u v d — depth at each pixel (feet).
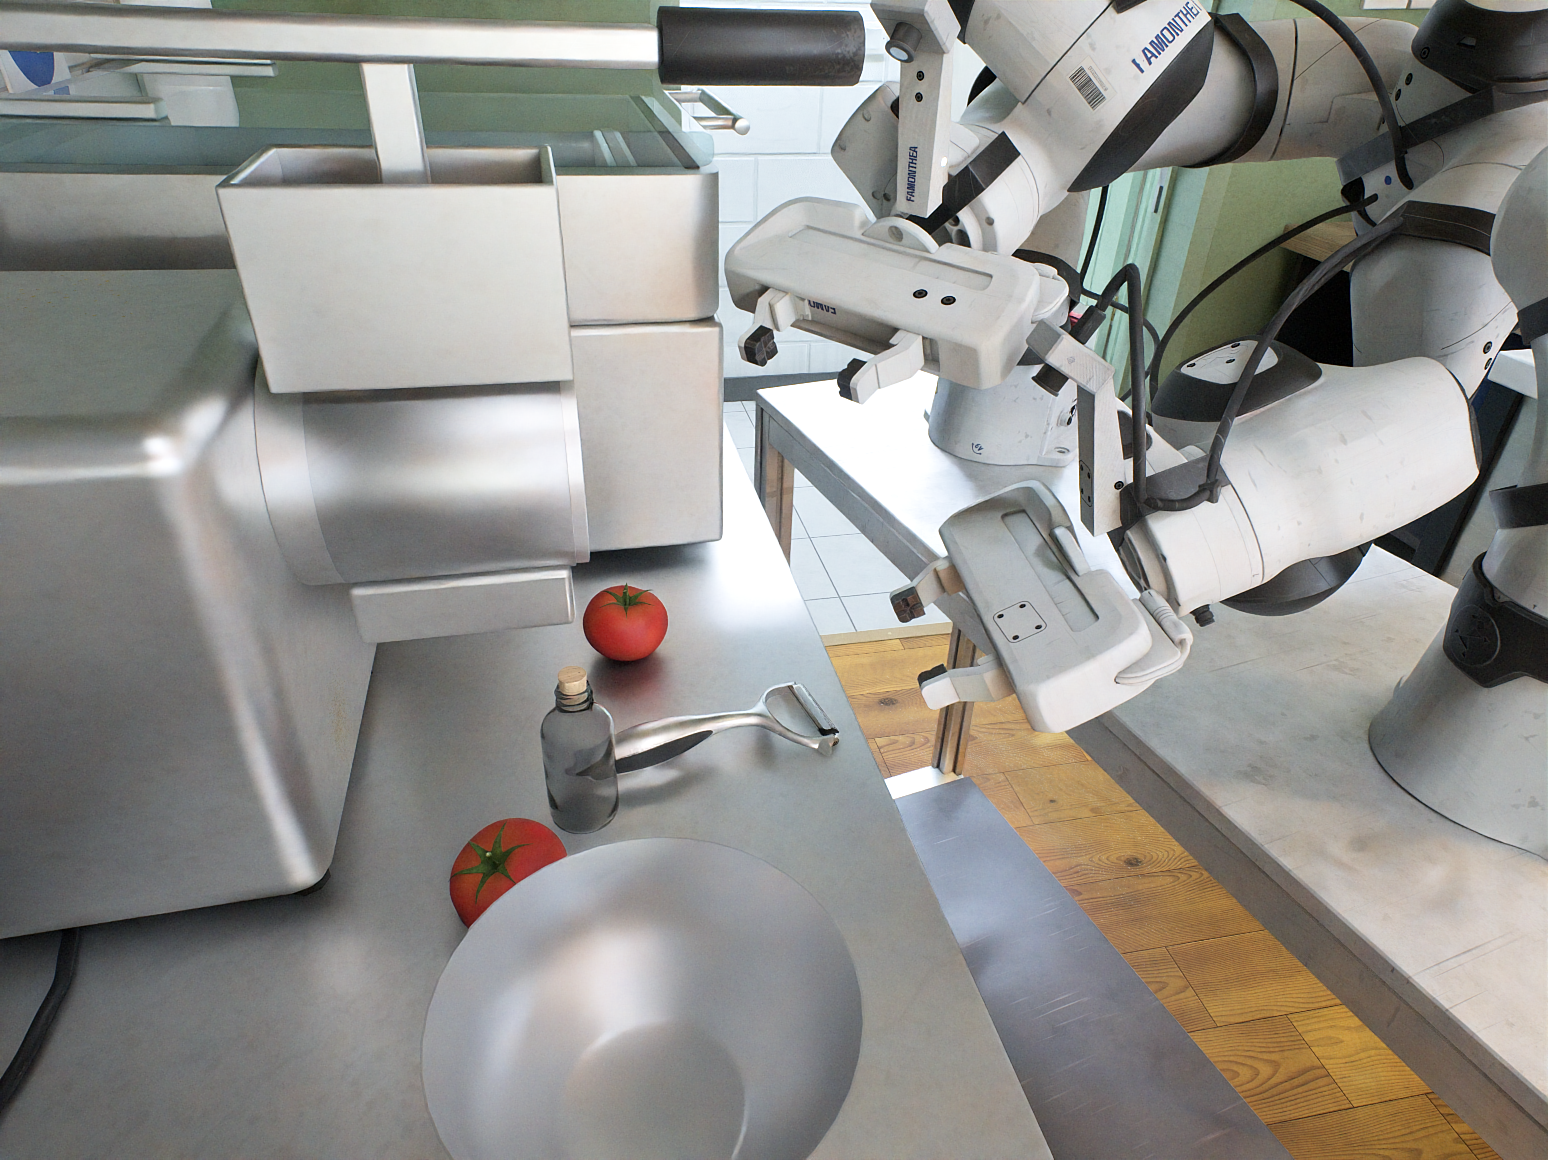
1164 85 1.783
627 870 1.514
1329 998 4.989
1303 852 1.955
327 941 1.627
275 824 1.534
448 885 1.728
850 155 2.051
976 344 1.730
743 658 2.309
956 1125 1.399
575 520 1.581
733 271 2.029
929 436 3.608
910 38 1.697
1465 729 2.007
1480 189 2.177
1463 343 2.192
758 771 1.988
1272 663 2.484
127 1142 1.359
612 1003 1.503
